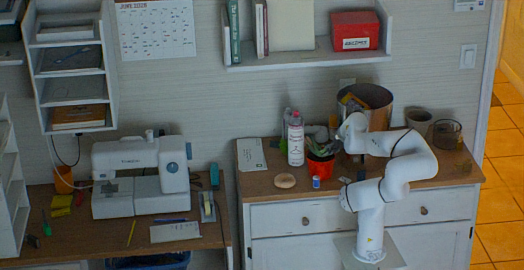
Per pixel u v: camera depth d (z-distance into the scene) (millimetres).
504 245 4264
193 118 3432
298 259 3342
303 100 3453
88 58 3019
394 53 3393
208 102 3402
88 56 3034
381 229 2886
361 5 3263
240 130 3490
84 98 3009
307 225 3205
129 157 3172
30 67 2908
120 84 3310
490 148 5097
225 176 3601
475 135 3646
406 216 3286
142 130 3431
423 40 3378
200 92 3373
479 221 4447
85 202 3375
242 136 3507
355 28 3121
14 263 3060
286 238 3271
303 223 3195
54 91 3062
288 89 3417
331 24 3205
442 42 3394
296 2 3078
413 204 3260
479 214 4502
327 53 3161
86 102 3006
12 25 3053
